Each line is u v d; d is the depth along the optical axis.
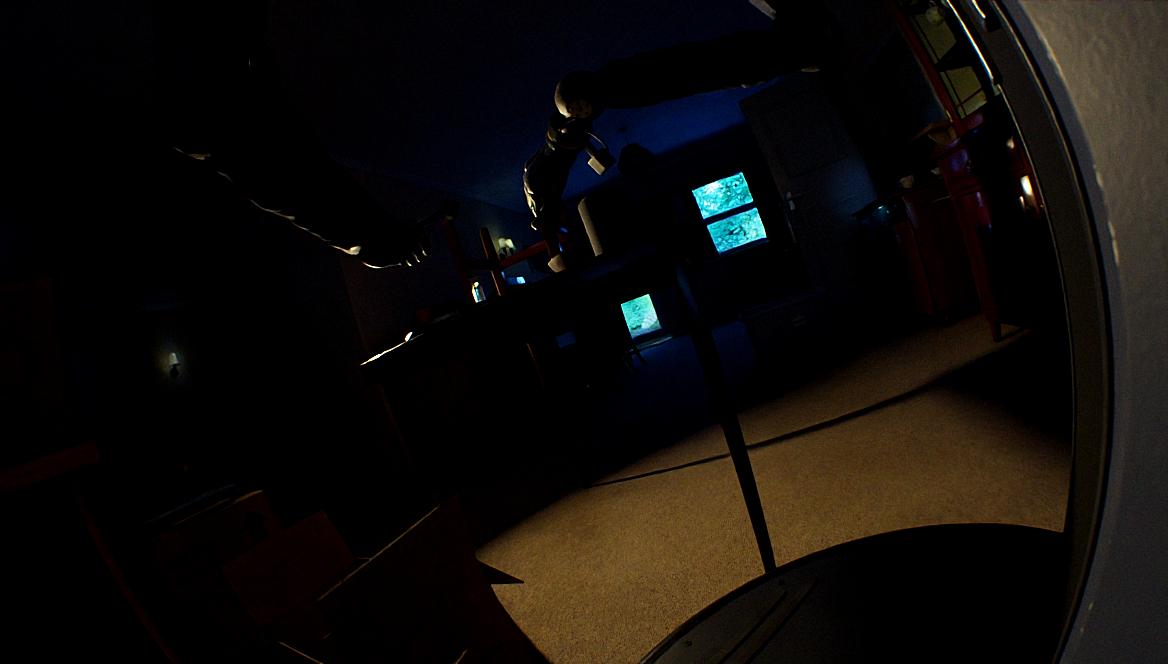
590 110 0.461
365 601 0.369
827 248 2.864
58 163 0.634
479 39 1.917
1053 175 0.054
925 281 1.519
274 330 2.672
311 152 0.237
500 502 1.629
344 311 2.352
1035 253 0.747
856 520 0.709
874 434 1.010
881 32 1.476
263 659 0.408
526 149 3.669
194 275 2.569
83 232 1.108
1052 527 0.368
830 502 0.817
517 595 0.894
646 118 3.850
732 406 0.631
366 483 2.558
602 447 1.945
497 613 0.591
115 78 0.637
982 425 0.750
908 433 0.919
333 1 1.160
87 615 0.308
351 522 1.923
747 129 4.987
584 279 0.633
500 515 1.481
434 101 2.344
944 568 0.256
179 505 0.622
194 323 2.929
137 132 0.980
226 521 0.599
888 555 0.314
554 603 0.823
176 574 0.431
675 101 3.626
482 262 1.301
